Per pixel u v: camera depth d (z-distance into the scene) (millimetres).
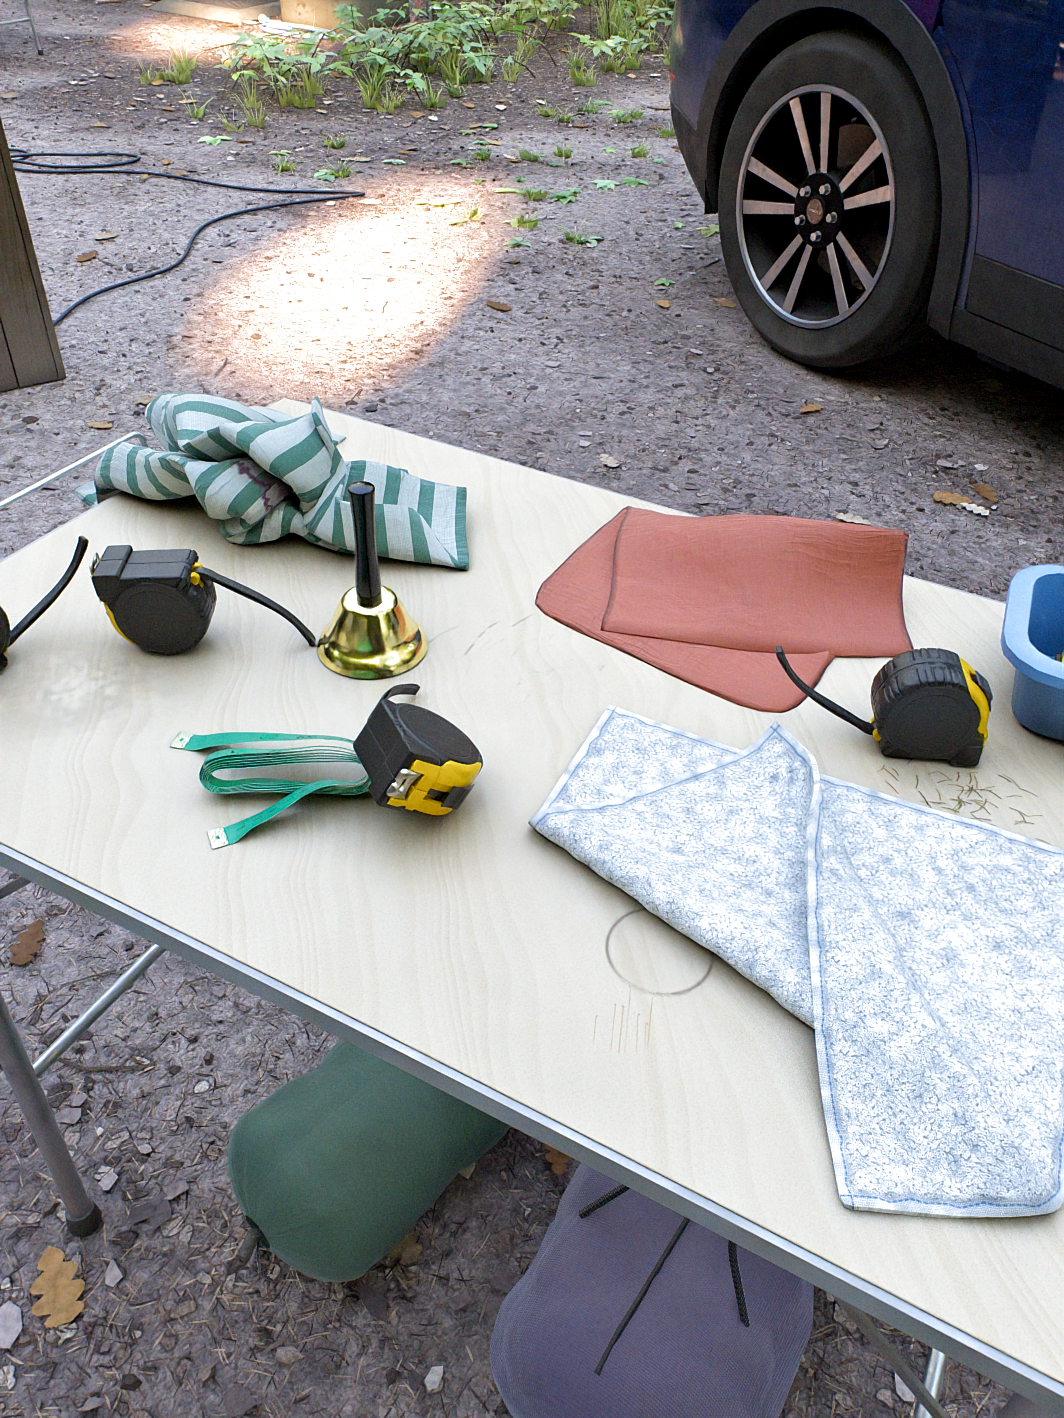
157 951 1141
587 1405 916
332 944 616
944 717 719
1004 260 2344
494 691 788
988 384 2913
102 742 733
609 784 715
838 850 644
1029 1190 510
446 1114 1163
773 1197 517
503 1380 997
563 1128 540
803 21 2739
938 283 2502
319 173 4117
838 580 865
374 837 678
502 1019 583
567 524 964
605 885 655
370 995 592
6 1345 1104
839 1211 513
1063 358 2327
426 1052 567
